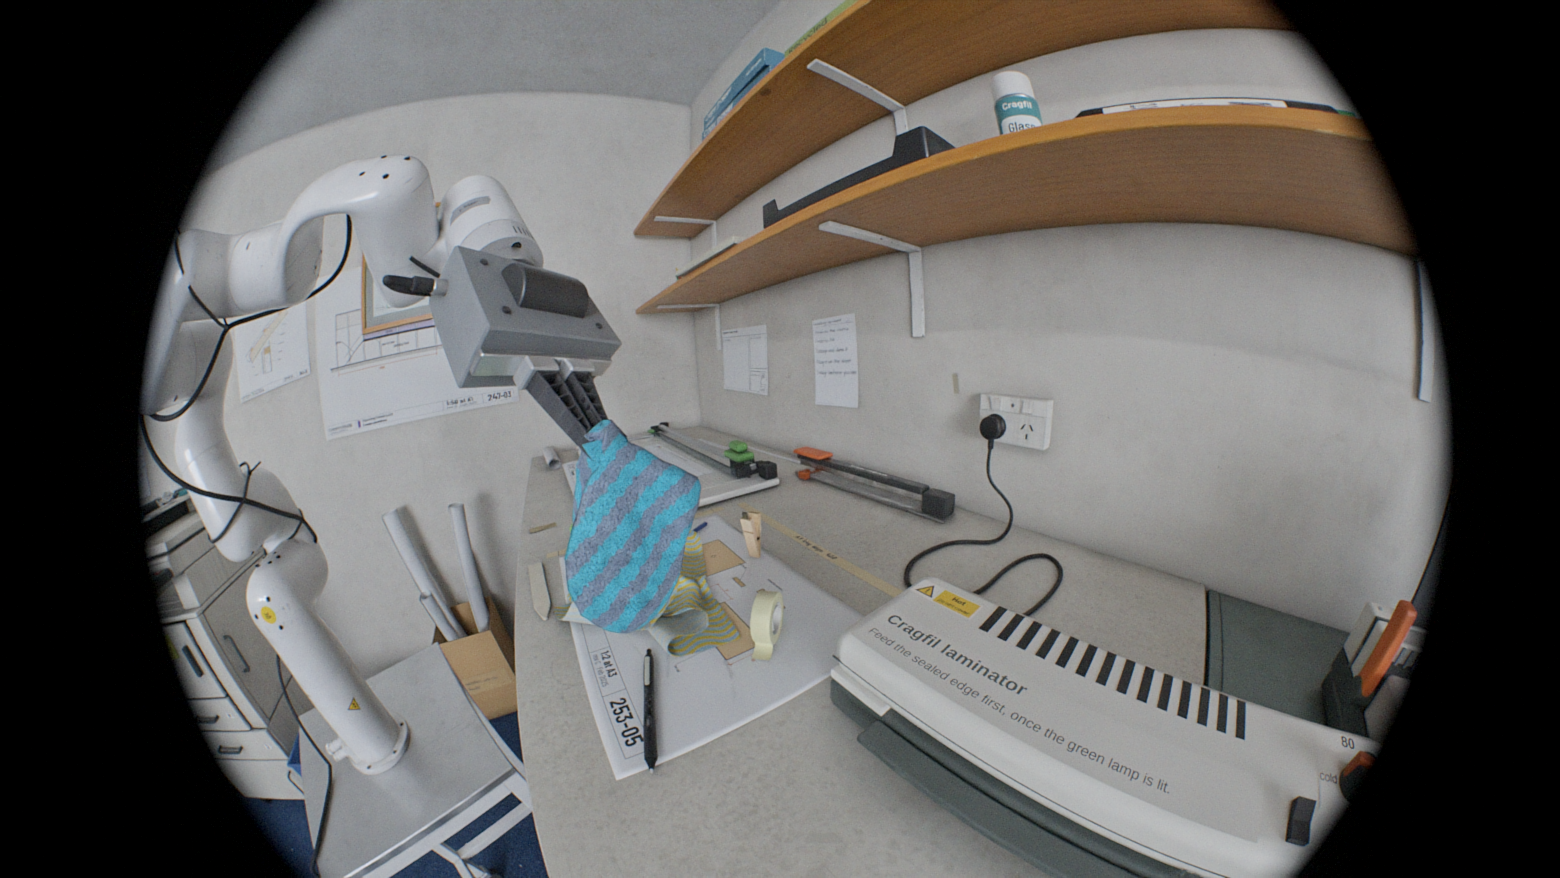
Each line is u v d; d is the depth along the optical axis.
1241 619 0.216
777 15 0.673
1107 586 0.364
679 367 1.492
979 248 0.519
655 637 0.352
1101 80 0.247
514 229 0.206
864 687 0.242
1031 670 0.187
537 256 0.237
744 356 1.191
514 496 1.168
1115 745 0.114
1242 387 0.245
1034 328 0.482
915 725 0.209
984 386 0.577
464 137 0.720
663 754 0.223
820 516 0.661
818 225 0.499
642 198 1.228
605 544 0.191
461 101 0.644
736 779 0.207
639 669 0.315
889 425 0.768
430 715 0.301
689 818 0.171
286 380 0.489
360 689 0.205
